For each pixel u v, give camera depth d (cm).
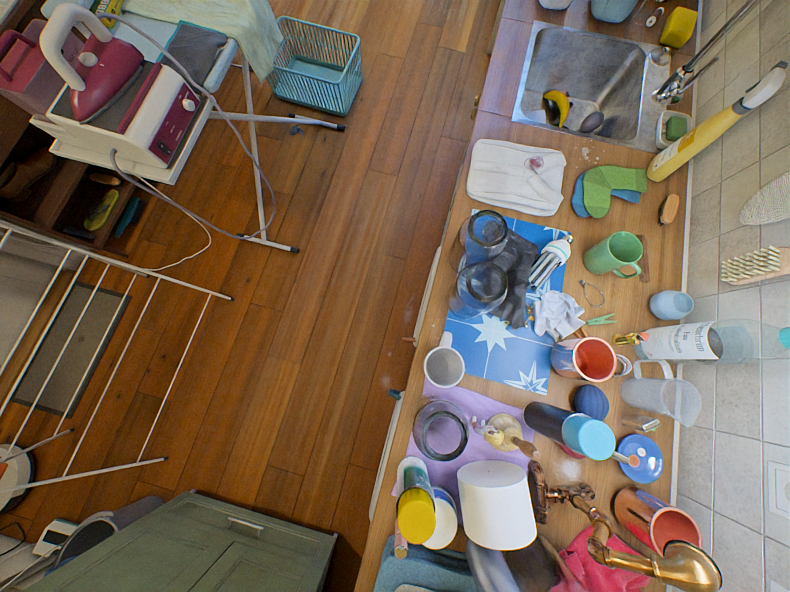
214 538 111.0
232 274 164.6
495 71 85.5
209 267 165.4
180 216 172.4
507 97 83.4
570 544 58.6
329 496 139.9
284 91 183.8
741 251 60.3
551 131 80.9
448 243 73.2
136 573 90.0
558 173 75.4
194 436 145.5
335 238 170.0
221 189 176.6
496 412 64.0
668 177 77.9
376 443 145.3
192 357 154.1
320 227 171.5
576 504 54.8
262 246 168.5
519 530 47.7
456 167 181.2
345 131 186.6
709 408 58.4
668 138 78.3
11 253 138.2
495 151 76.0
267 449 144.4
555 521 59.6
